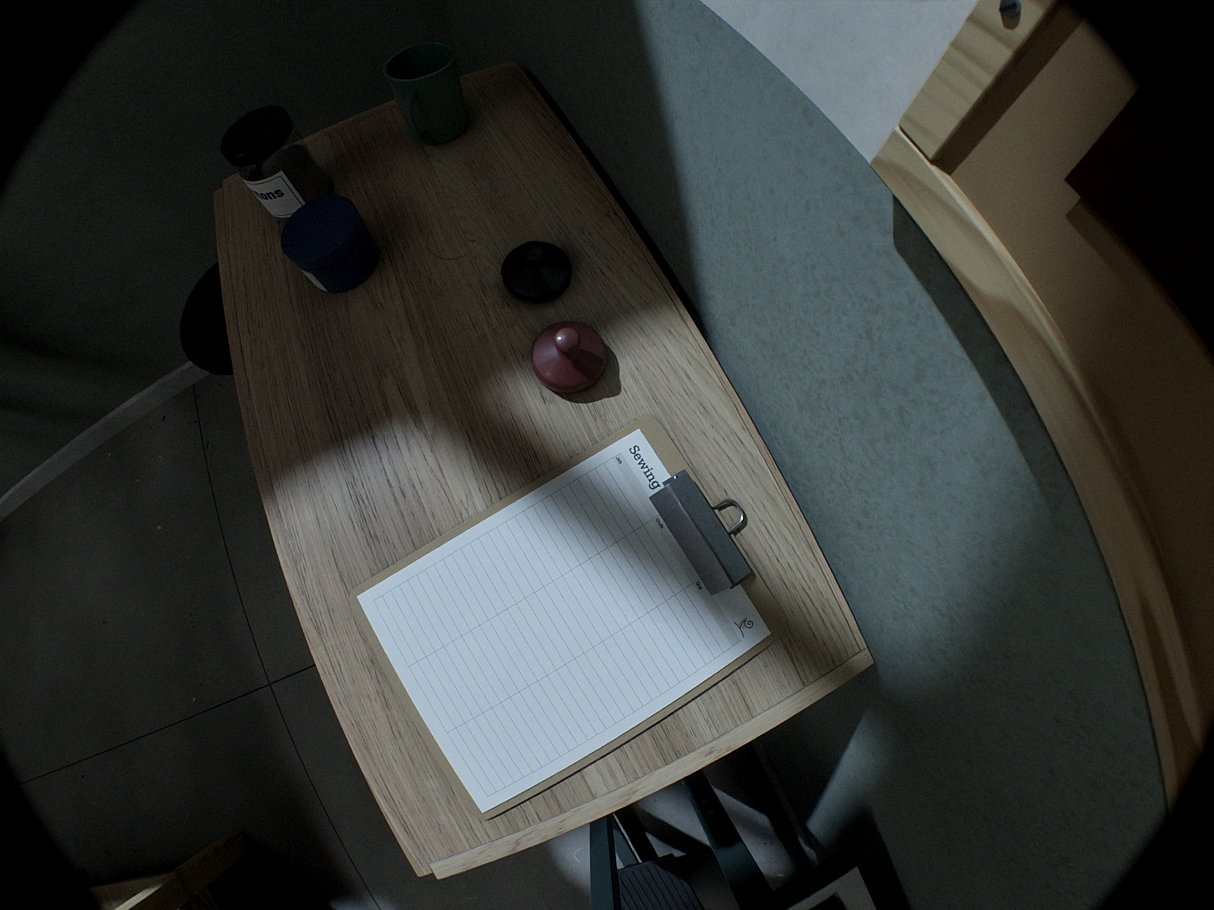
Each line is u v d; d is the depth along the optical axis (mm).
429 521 371
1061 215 111
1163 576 112
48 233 636
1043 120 99
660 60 285
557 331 390
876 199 195
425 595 353
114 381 1121
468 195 444
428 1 701
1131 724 144
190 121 665
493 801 320
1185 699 105
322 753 1119
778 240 281
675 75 281
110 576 1187
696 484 381
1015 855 249
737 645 352
